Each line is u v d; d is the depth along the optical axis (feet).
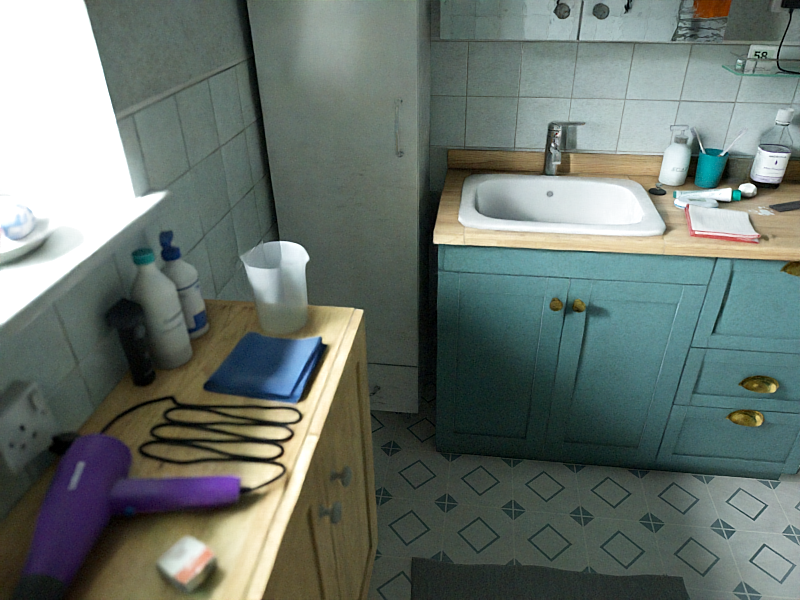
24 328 2.490
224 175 4.367
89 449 2.370
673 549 5.213
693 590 4.873
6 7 2.784
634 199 5.111
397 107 4.520
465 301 5.049
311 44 4.462
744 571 5.008
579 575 4.989
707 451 5.563
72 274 2.565
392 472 6.052
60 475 2.279
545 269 4.752
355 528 4.074
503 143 5.744
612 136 5.563
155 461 2.682
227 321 3.682
